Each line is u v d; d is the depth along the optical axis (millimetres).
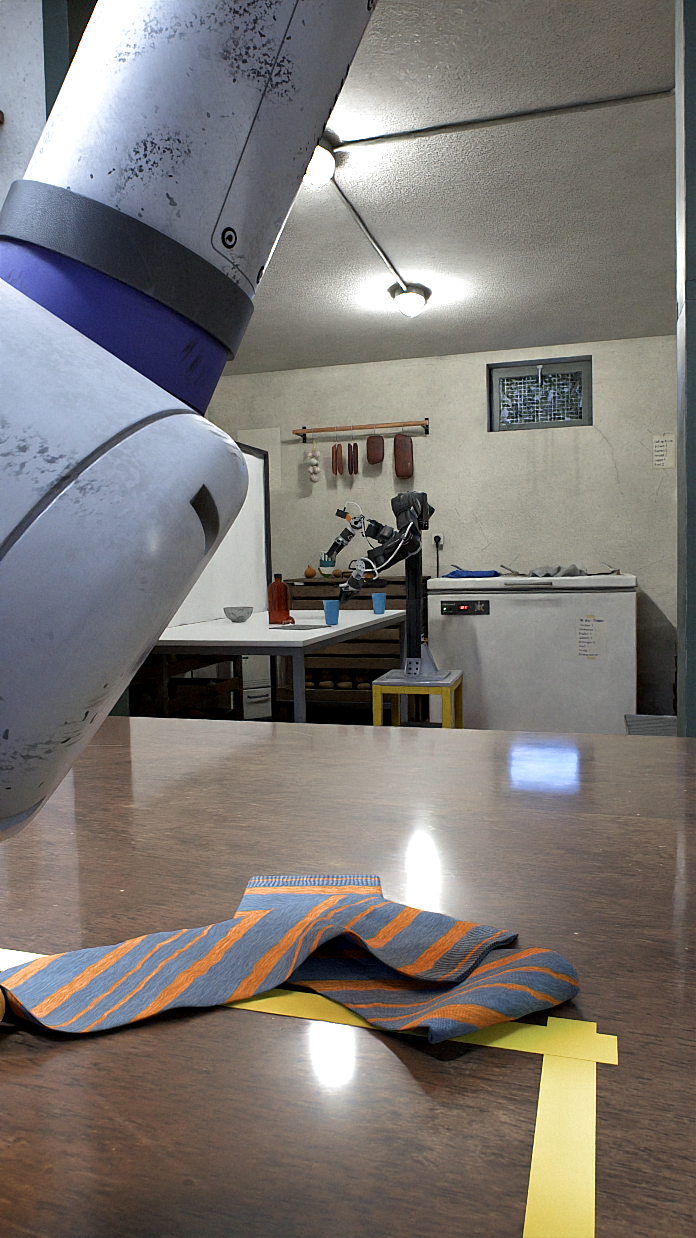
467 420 4908
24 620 126
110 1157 261
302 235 3053
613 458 4690
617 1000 346
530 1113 277
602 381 4680
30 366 139
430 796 652
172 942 402
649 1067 300
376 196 2738
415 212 2872
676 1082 291
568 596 4156
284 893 460
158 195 256
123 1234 230
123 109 253
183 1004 343
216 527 152
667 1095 284
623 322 4297
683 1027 325
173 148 255
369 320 4163
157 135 254
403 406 5011
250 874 497
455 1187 245
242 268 282
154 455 142
